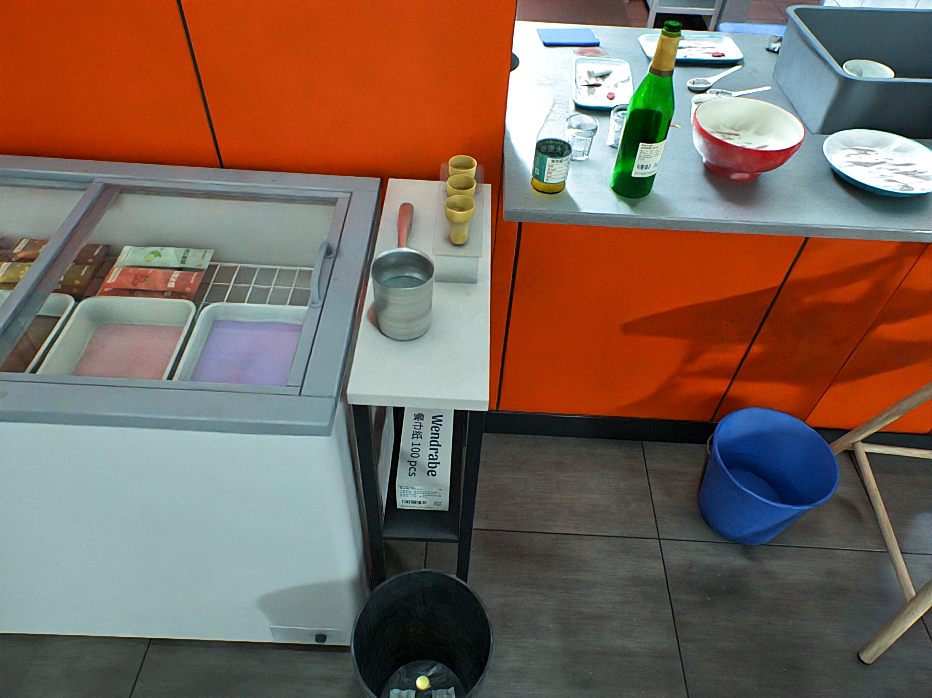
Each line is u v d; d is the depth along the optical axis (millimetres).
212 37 1141
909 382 1727
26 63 1186
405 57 1154
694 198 1201
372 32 1125
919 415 1823
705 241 1419
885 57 1664
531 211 1162
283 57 1161
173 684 1454
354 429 1108
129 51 1163
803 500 1698
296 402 905
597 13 4120
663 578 1665
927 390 1496
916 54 1661
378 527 1229
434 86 1189
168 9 1110
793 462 1743
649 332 1623
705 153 1219
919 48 1651
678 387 1770
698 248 1433
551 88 1583
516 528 1738
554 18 4040
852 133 1327
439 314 1048
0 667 1465
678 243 1425
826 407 1811
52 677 1455
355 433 1017
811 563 1712
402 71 1172
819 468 1662
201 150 1298
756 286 1506
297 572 1214
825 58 1400
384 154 1291
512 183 1209
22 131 1283
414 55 1151
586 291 1532
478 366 977
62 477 997
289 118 1243
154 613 1372
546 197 1184
